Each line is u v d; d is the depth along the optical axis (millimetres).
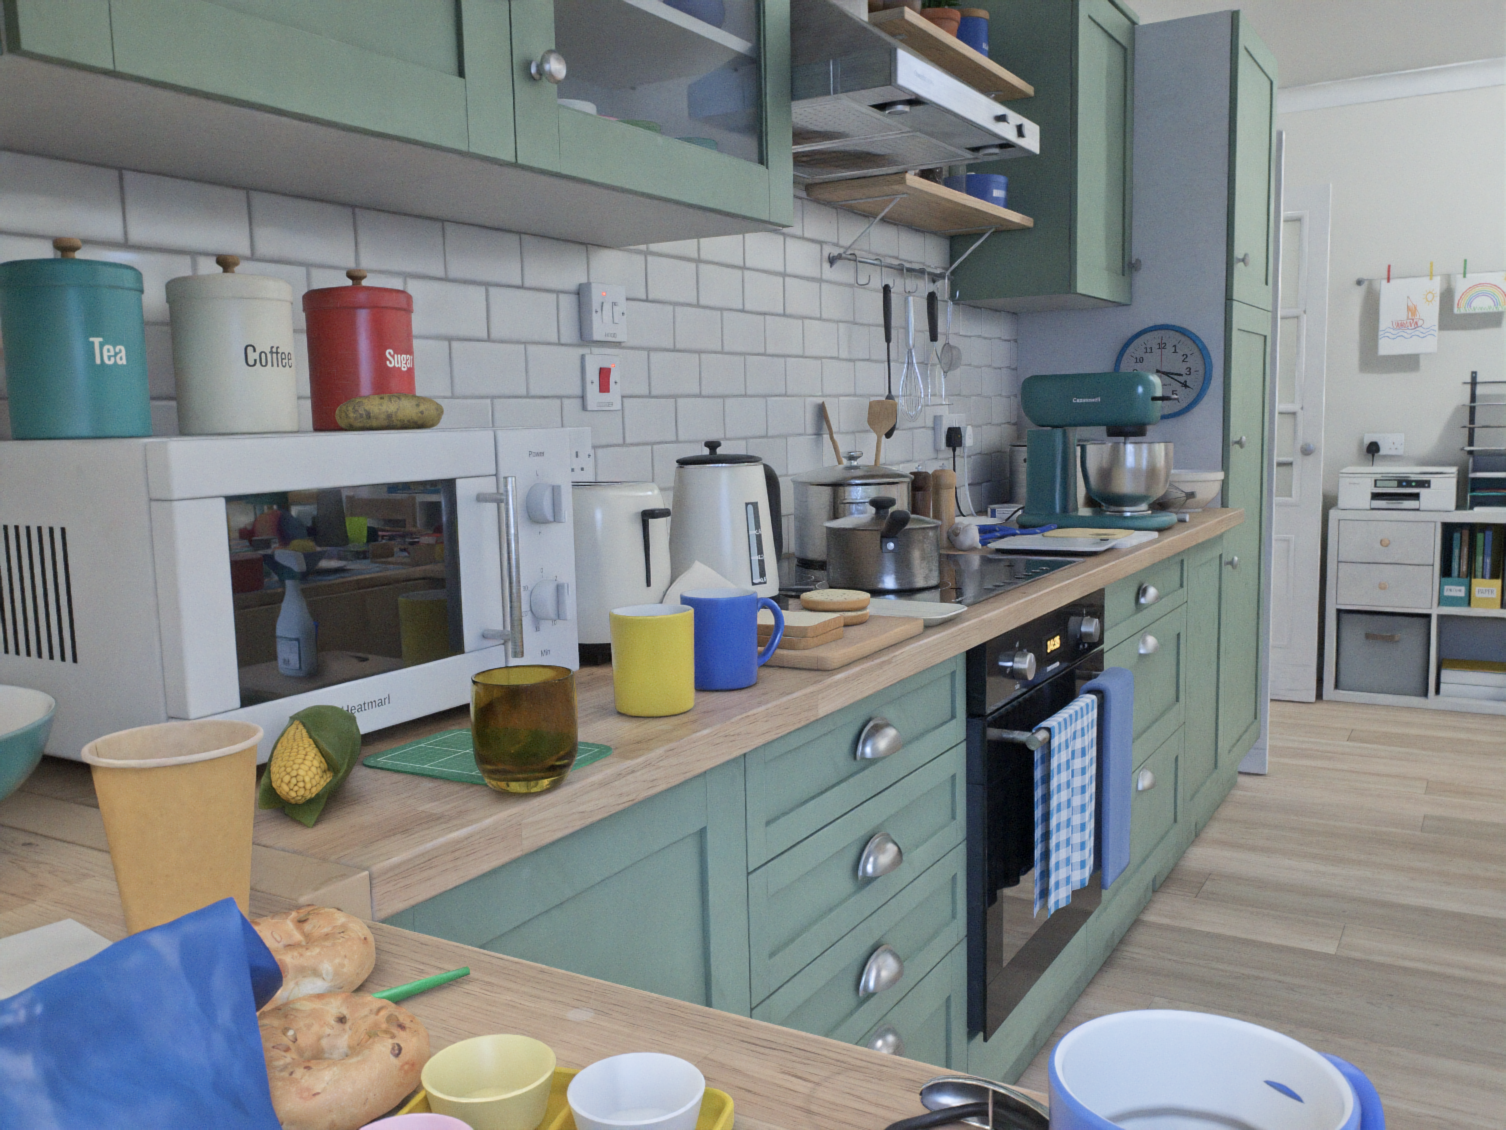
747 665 1297
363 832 875
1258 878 3210
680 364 2169
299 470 1020
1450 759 4221
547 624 1292
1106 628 2430
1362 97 5132
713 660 1284
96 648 995
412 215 1636
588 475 1926
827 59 1792
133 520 952
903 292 2935
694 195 1619
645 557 1475
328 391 1291
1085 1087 379
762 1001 1331
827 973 1453
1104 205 3211
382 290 1289
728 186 1686
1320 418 4895
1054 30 2973
